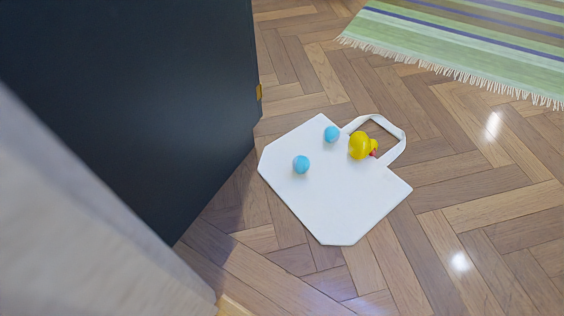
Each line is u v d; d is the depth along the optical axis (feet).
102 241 0.752
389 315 1.922
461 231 2.244
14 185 0.510
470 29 3.784
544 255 2.128
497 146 2.708
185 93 1.608
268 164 2.597
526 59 3.409
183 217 2.165
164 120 1.553
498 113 2.947
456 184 2.483
